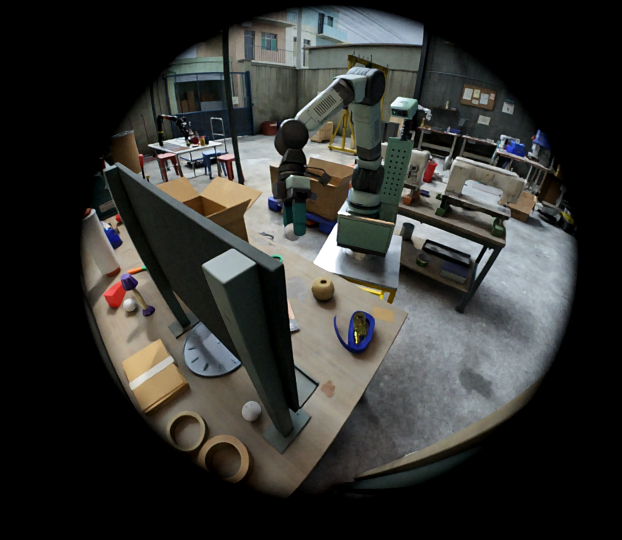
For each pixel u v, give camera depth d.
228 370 0.542
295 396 0.306
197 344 0.591
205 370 0.535
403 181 0.981
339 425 0.463
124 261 0.846
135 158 3.917
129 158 3.790
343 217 0.966
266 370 0.230
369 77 0.556
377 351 0.617
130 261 0.850
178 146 2.890
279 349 0.219
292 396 0.296
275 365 0.243
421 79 5.686
